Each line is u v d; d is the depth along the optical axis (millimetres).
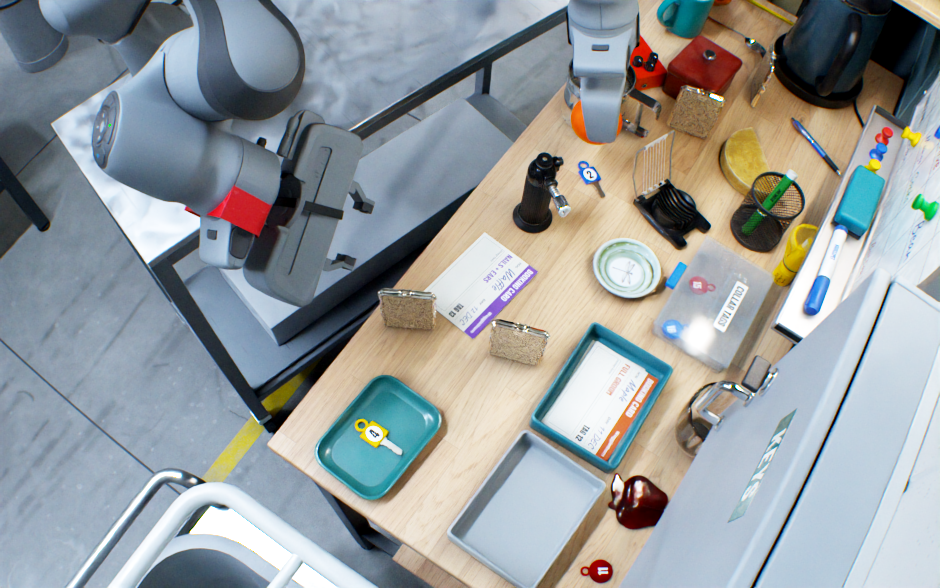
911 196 741
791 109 1185
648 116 1164
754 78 1186
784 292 1044
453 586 1453
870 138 923
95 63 2351
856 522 412
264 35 579
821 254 846
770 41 1251
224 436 1850
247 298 1645
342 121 1155
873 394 444
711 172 1124
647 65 1150
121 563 1716
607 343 999
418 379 982
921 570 340
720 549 462
